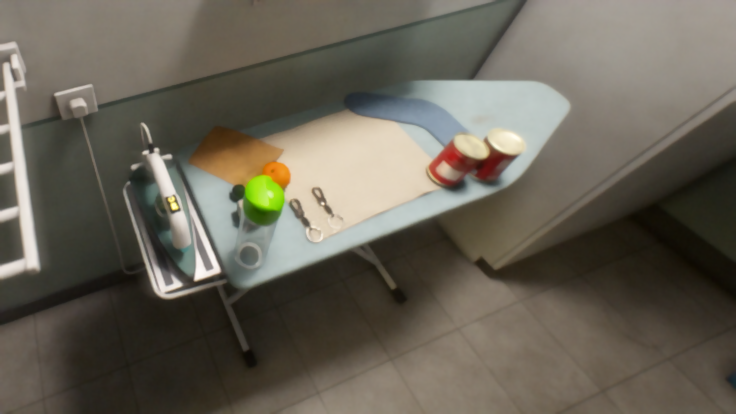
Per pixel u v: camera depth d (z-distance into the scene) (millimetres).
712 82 978
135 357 1545
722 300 1652
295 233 929
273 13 983
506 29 1384
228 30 972
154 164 911
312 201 980
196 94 1087
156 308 1661
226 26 962
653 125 1090
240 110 1197
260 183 722
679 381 1478
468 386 1467
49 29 814
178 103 1087
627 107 1128
